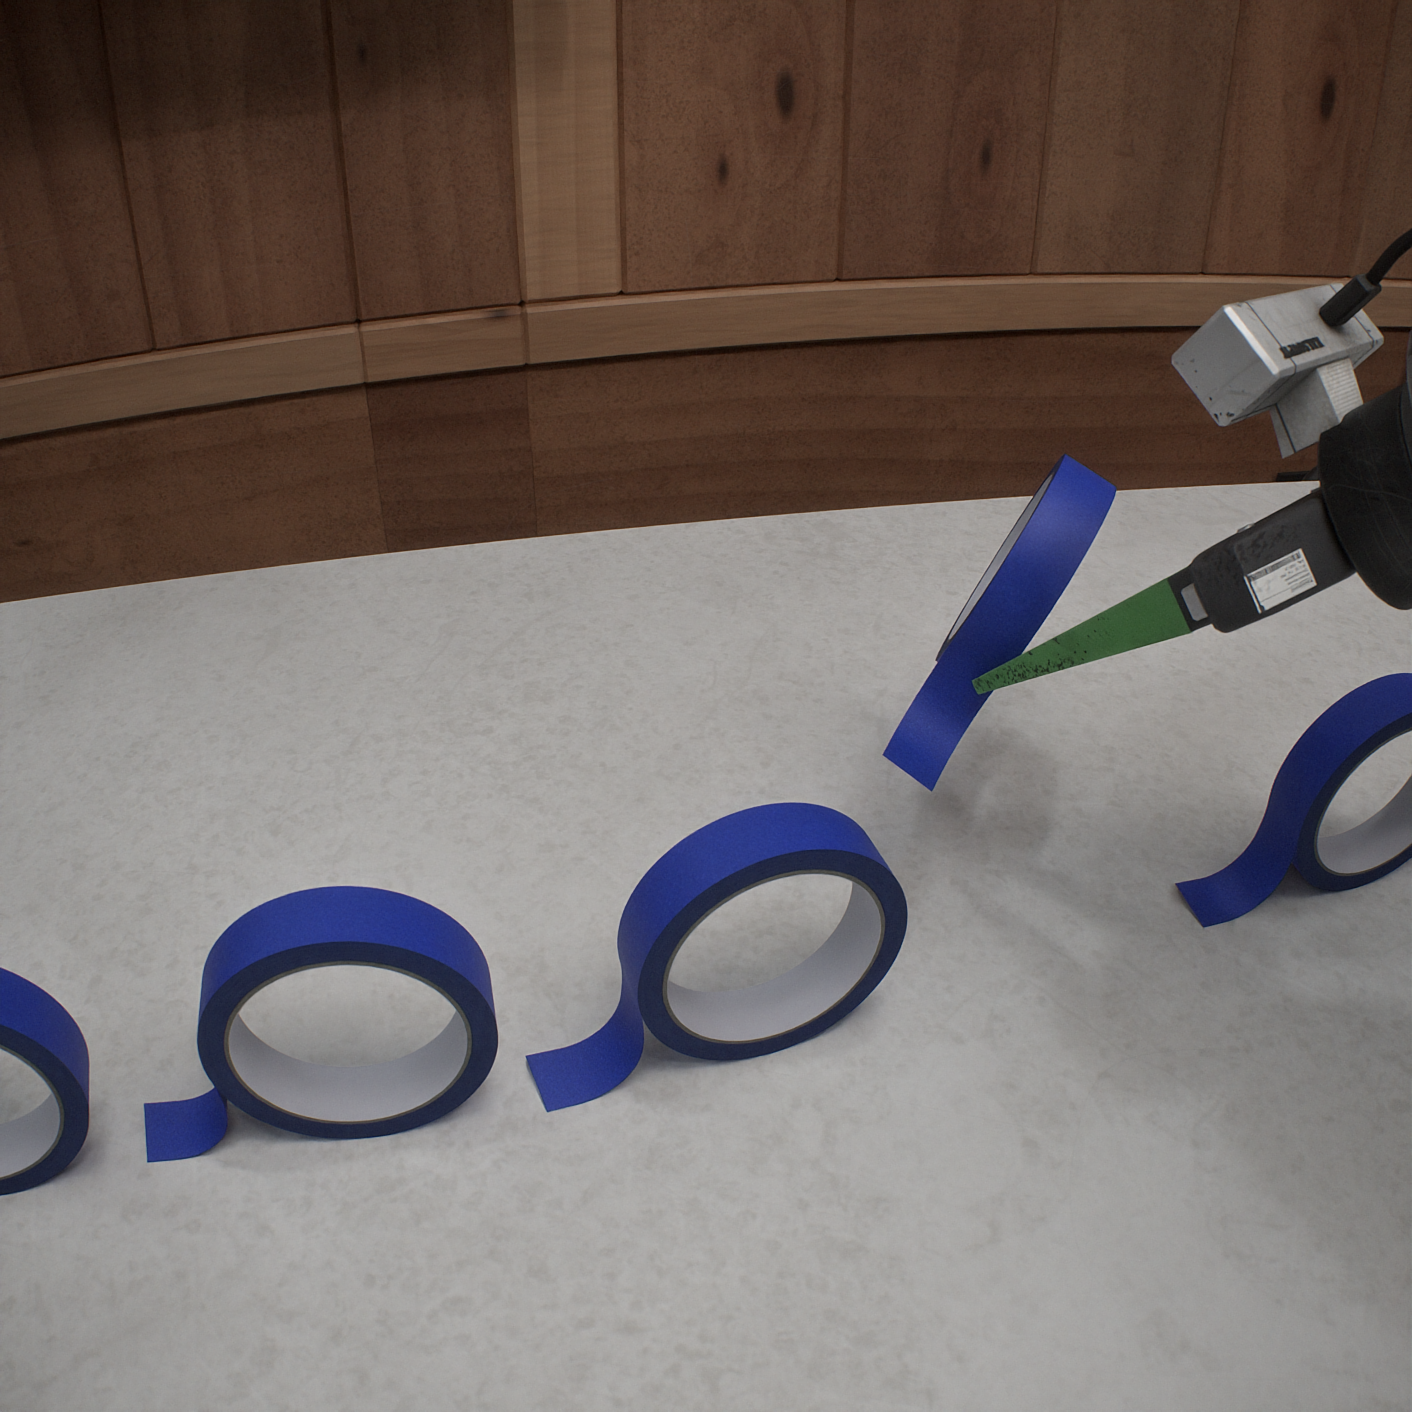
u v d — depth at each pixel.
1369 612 0.697
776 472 1.016
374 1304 0.368
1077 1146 0.414
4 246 0.764
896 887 0.419
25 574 0.911
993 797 0.565
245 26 0.725
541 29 0.772
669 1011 0.418
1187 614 0.367
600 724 0.610
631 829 0.549
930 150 0.880
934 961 0.486
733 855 0.394
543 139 0.818
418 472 0.946
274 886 0.519
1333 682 0.638
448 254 0.852
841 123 0.856
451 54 0.769
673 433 0.975
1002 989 0.473
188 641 0.672
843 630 0.676
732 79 0.820
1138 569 0.732
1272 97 0.901
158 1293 0.365
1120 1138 0.416
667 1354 0.356
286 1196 0.399
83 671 0.650
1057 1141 0.416
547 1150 0.417
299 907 0.373
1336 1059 0.438
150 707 0.623
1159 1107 0.426
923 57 0.836
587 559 0.738
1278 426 0.344
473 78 0.782
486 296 0.877
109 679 0.643
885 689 0.632
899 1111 0.429
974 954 0.488
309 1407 0.338
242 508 0.927
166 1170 0.404
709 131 0.840
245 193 0.791
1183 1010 0.461
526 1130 0.424
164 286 0.813
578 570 0.728
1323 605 0.702
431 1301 0.369
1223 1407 0.332
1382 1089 0.425
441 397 0.914
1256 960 0.481
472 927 0.502
